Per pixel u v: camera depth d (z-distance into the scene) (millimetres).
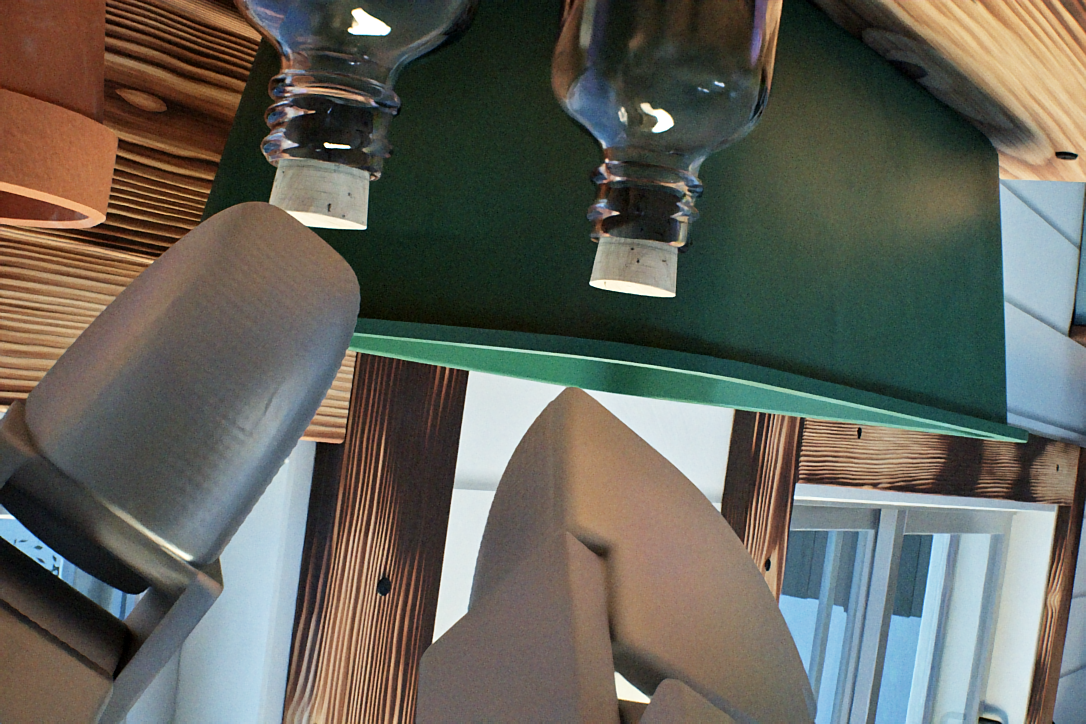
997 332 475
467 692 80
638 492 96
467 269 338
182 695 602
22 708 113
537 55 339
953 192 443
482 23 354
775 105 342
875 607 1346
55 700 115
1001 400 477
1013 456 1418
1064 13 343
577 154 324
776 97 342
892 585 1355
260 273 125
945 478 1231
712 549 98
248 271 125
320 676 574
